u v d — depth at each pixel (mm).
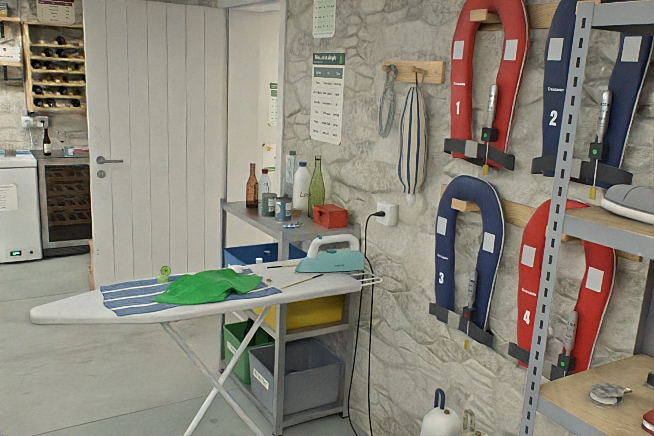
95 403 3035
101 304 1982
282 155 3414
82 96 5360
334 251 2407
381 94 2477
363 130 2721
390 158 2567
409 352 2561
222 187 4258
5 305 4176
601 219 1273
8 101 5299
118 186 3871
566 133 1283
